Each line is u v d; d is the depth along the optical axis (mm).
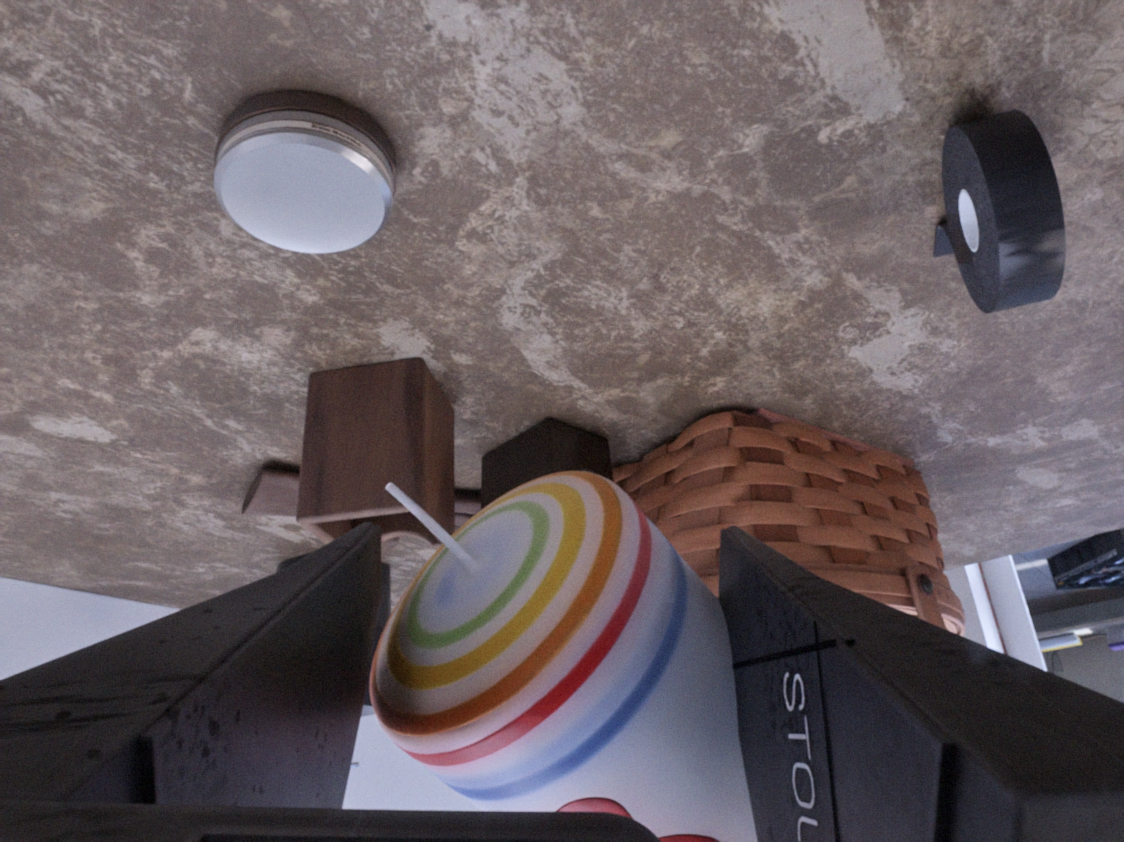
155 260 418
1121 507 860
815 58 333
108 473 636
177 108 335
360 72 326
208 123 343
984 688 72
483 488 629
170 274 429
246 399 548
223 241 409
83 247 405
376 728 1132
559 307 477
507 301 469
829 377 570
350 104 339
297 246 377
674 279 460
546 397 571
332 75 326
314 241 376
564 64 329
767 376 564
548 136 362
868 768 76
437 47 318
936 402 614
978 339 537
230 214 355
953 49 332
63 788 54
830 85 346
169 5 294
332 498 479
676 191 398
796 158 382
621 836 51
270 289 445
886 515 622
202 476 651
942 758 63
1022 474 756
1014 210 322
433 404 526
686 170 385
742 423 591
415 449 485
